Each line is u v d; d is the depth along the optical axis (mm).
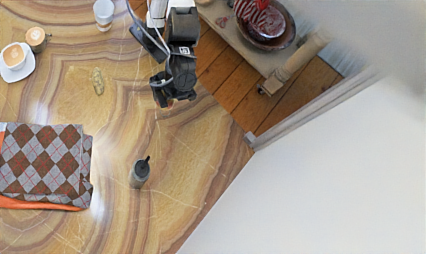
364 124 458
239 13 1622
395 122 386
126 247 866
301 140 664
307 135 654
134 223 894
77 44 1172
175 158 979
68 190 902
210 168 965
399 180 296
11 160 943
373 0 50
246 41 1899
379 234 265
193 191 934
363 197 325
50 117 1040
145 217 901
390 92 466
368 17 52
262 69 1810
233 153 986
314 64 2057
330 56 2079
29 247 865
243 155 983
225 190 935
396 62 52
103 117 1041
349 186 364
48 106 1058
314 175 471
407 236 237
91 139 999
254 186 702
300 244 359
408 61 50
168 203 918
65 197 893
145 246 867
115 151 989
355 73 589
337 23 57
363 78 570
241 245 505
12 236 877
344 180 385
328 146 511
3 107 1056
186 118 1040
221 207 816
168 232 883
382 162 344
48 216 901
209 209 911
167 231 884
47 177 927
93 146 996
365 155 387
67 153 958
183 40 678
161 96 778
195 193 931
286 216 446
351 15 54
